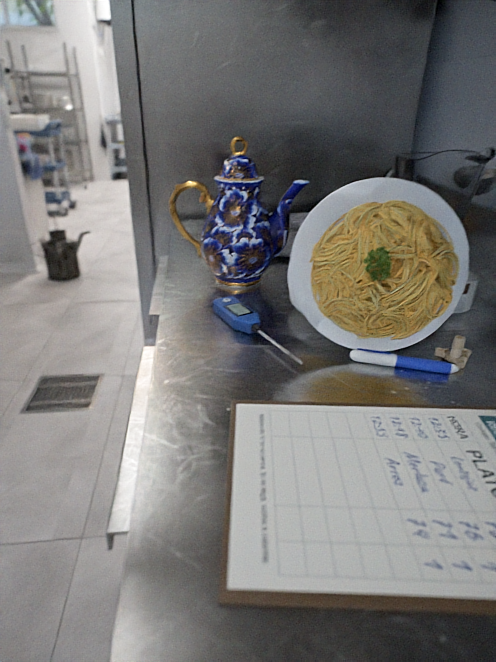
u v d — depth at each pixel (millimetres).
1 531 1377
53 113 6656
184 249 1023
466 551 337
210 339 639
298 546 339
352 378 552
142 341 2457
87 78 6499
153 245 1391
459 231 552
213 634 287
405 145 1292
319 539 344
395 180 557
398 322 568
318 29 1144
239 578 316
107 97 7219
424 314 563
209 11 1105
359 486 392
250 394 520
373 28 1155
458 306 721
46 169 4752
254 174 745
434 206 556
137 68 1153
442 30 1219
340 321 592
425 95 1314
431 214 561
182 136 1224
